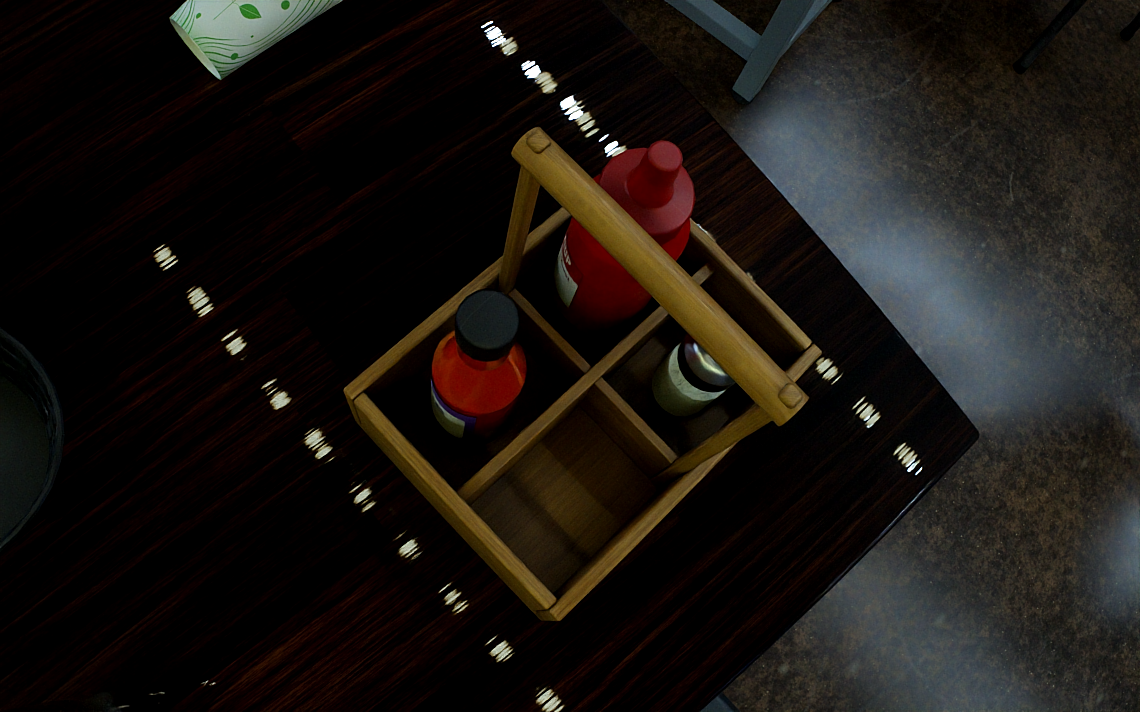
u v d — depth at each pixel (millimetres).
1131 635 1359
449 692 474
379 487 499
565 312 504
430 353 490
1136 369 1508
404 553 491
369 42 578
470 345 360
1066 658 1330
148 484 478
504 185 563
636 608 502
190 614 462
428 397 510
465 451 504
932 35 1645
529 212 388
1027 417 1439
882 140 1547
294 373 509
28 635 443
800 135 1520
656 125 593
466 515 433
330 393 509
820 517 534
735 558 519
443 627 483
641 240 330
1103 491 1425
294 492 490
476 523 433
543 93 586
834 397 558
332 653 470
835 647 1279
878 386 565
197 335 506
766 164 1491
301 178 543
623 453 518
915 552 1340
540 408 518
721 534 522
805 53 1575
